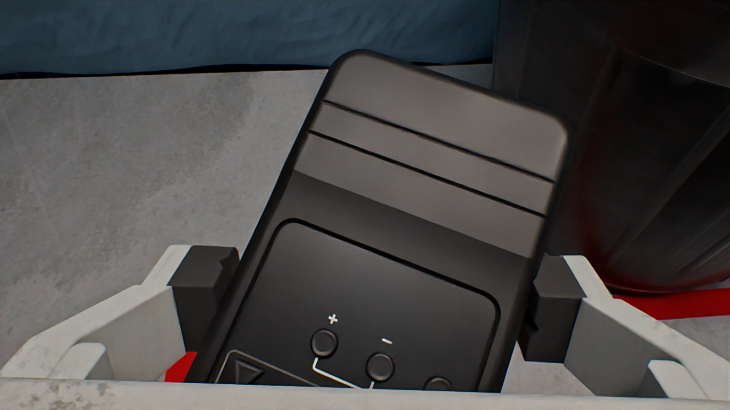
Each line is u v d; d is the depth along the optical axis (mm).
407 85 109
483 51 592
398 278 98
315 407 60
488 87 559
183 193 445
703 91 216
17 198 438
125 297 90
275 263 100
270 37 557
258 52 572
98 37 531
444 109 107
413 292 98
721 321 368
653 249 314
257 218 427
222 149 484
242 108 528
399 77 109
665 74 221
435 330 95
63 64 555
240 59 578
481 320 96
